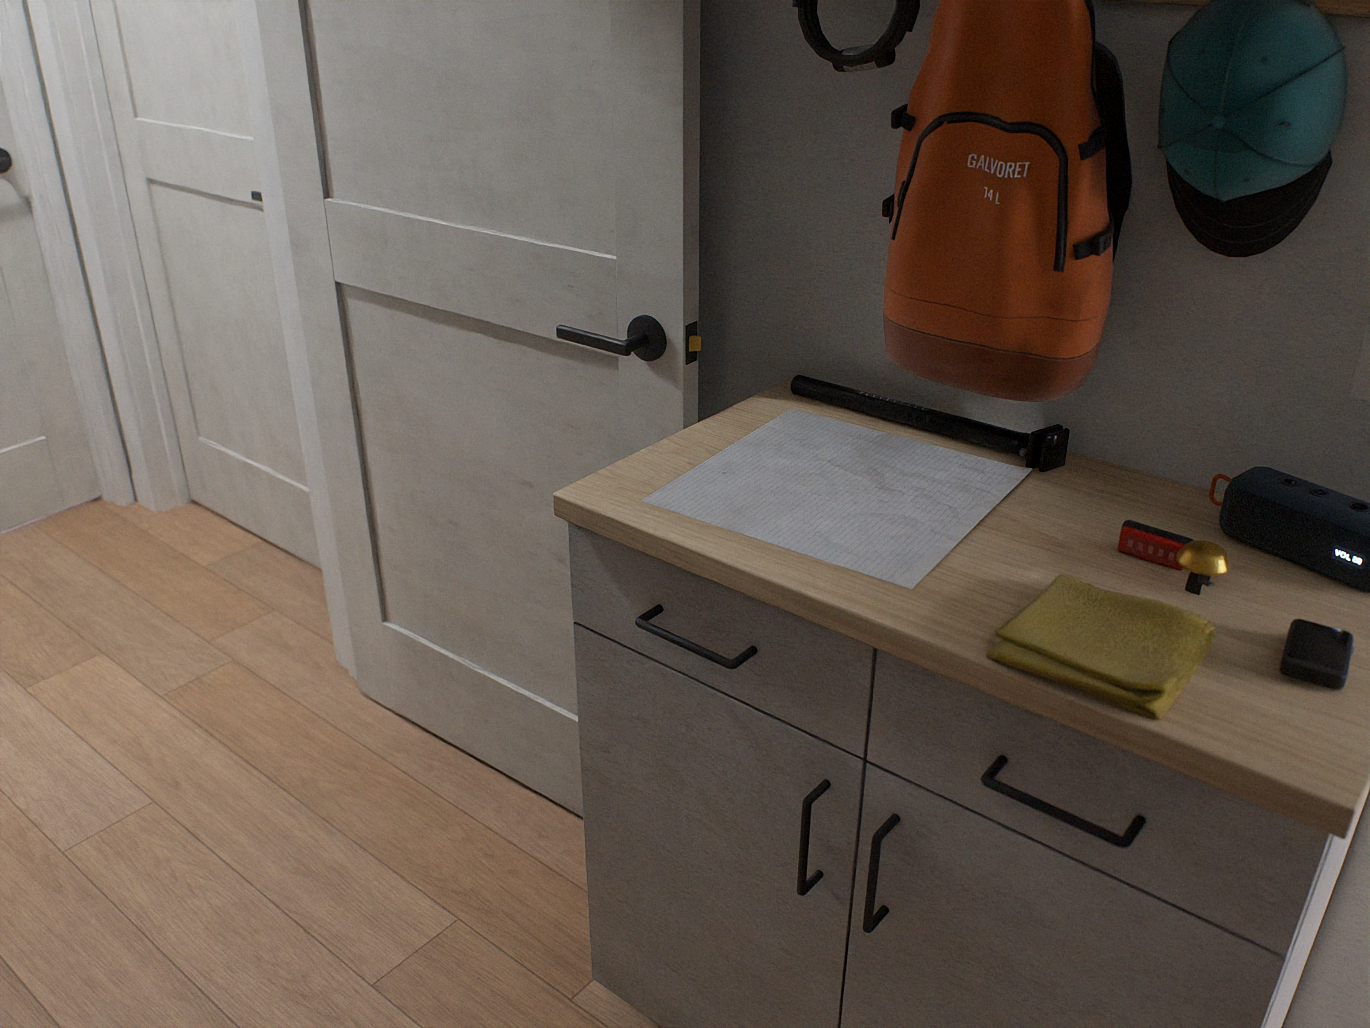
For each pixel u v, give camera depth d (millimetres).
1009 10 1115
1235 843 935
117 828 2106
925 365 1310
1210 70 1027
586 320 1651
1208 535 1214
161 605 2791
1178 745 914
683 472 1352
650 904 1518
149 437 3129
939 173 1210
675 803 1402
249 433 2932
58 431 3141
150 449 3141
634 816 1468
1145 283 1276
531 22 1525
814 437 1439
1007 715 1037
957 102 1184
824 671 1163
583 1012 1756
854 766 1184
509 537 1964
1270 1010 992
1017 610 1085
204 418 3064
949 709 1077
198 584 2878
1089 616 1039
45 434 3116
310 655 2604
